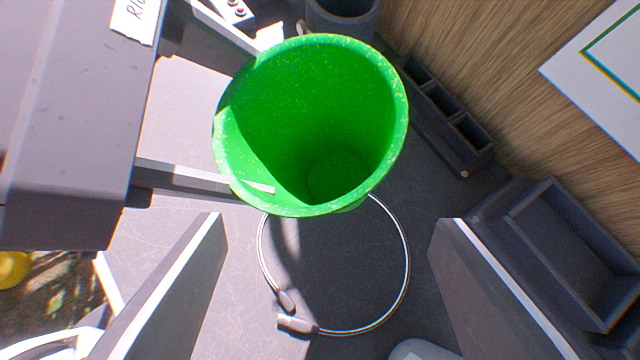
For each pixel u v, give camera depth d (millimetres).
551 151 332
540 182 336
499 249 325
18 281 1026
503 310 66
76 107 70
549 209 349
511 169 392
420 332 314
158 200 342
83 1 73
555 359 55
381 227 353
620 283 310
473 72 364
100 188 72
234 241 332
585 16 246
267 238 337
